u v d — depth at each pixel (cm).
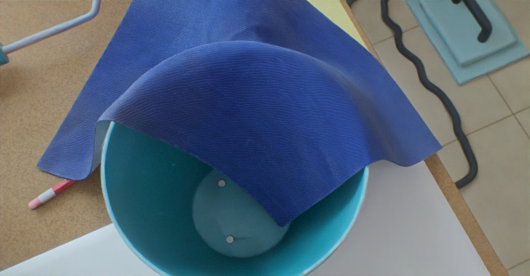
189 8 58.1
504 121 143.6
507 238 133.6
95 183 54.4
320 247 45.8
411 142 54.1
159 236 47.7
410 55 148.2
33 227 53.0
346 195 46.0
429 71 148.5
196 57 44.8
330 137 43.6
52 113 56.9
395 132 53.4
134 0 60.7
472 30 148.7
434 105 145.2
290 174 47.3
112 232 52.7
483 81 147.5
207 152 48.0
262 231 52.2
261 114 45.9
